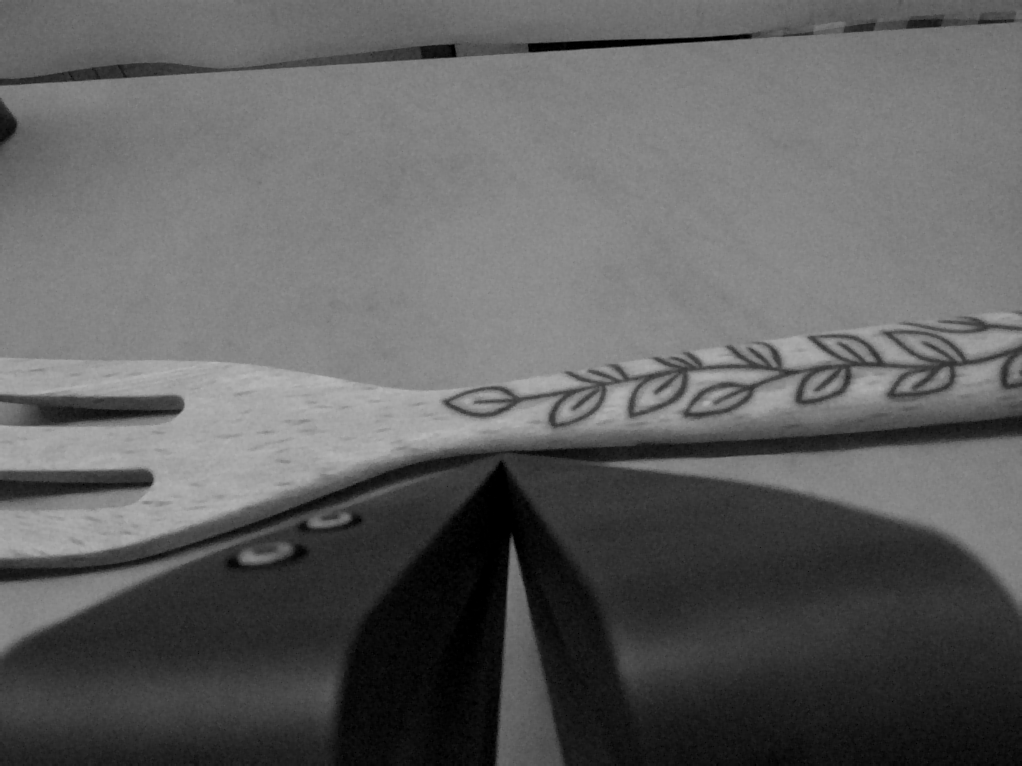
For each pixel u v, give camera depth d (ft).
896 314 0.486
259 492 0.418
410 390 0.462
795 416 0.396
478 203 0.654
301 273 0.613
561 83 0.809
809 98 0.710
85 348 0.578
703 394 0.408
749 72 0.767
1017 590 0.346
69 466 0.452
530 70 0.845
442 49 2.003
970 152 0.609
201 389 0.493
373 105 0.833
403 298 0.570
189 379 0.502
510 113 0.773
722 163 0.648
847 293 0.507
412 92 0.845
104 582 0.418
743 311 0.508
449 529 0.184
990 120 0.640
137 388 0.499
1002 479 0.389
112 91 0.976
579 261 0.574
